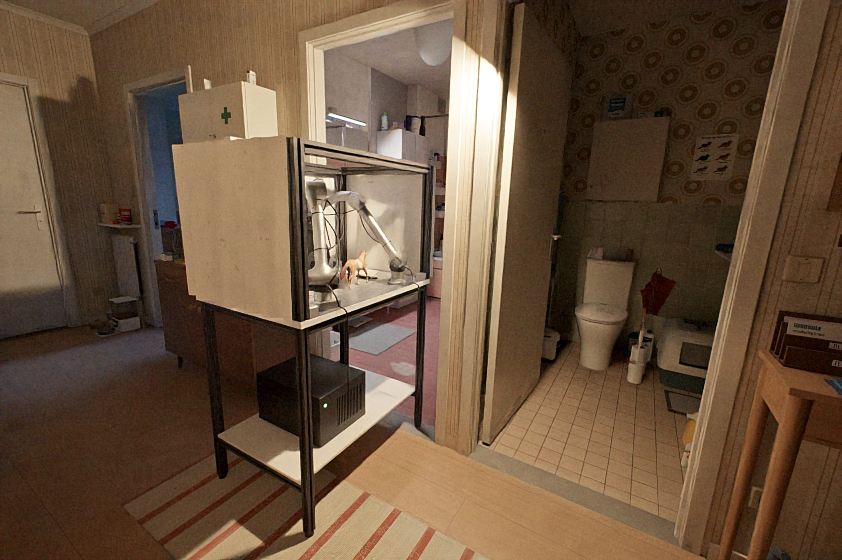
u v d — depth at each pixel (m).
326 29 1.836
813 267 1.064
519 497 1.573
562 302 3.399
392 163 1.482
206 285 1.356
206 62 2.405
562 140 2.195
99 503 1.483
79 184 3.271
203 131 2.191
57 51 3.050
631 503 1.564
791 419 0.923
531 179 1.840
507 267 1.740
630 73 2.855
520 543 1.362
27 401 2.177
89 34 3.175
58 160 3.138
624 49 2.851
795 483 1.172
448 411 1.839
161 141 4.094
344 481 1.624
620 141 2.811
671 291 2.939
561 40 2.483
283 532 1.371
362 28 1.739
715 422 1.246
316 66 1.976
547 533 1.407
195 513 1.442
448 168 1.609
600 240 3.148
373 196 1.986
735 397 1.216
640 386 2.586
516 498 1.568
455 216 1.630
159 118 4.049
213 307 1.431
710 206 2.725
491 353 1.794
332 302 1.302
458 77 1.519
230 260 1.251
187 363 2.716
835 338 1.011
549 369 2.805
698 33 2.613
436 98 4.703
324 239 1.339
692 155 2.738
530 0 1.868
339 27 1.792
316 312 1.213
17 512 1.435
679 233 2.850
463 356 1.726
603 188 2.922
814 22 0.986
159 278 2.447
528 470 1.729
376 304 1.530
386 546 1.328
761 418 1.147
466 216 1.614
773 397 1.045
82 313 3.410
